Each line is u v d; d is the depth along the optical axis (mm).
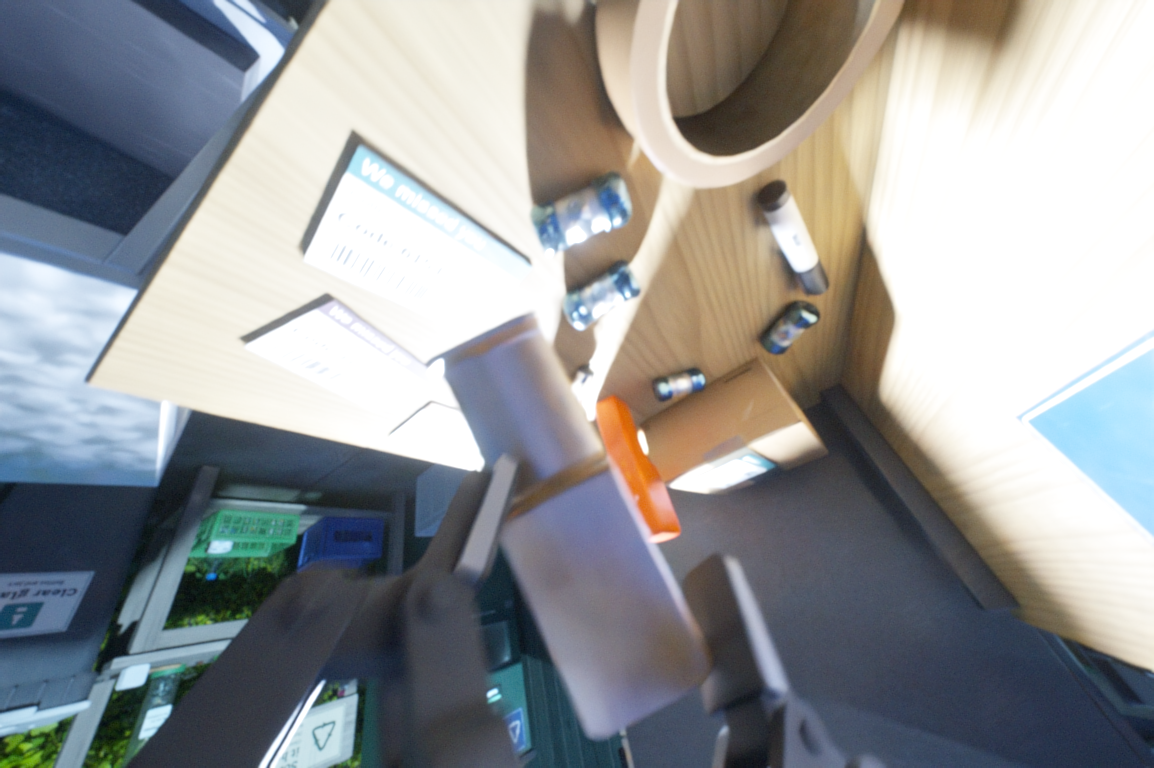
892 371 351
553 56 144
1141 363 144
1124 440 168
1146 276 128
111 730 1916
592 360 328
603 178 176
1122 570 213
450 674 54
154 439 387
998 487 288
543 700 2504
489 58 140
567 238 188
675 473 417
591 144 175
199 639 1538
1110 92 112
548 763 2337
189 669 2150
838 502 544
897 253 249
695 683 94
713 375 410
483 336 106
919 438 376
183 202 312
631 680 94
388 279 208
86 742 1436
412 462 2339
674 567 640
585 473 102
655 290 271
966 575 391
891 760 428
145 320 196
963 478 334
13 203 234
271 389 263
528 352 116
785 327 328
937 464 369
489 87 148
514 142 166
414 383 292
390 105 145
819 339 398
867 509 523
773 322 347
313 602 52
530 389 114
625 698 93
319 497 2447
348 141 151
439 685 52
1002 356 210
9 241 222
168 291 186
